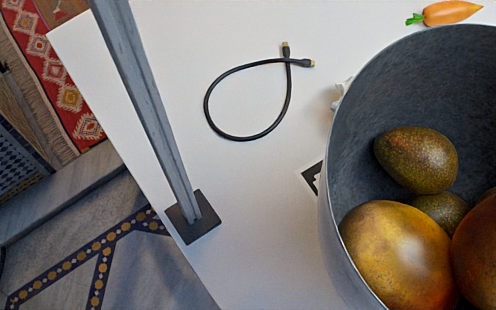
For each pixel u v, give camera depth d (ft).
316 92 2.701
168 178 1.851
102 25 0.995
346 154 1.893
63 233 5.082
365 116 1.768
